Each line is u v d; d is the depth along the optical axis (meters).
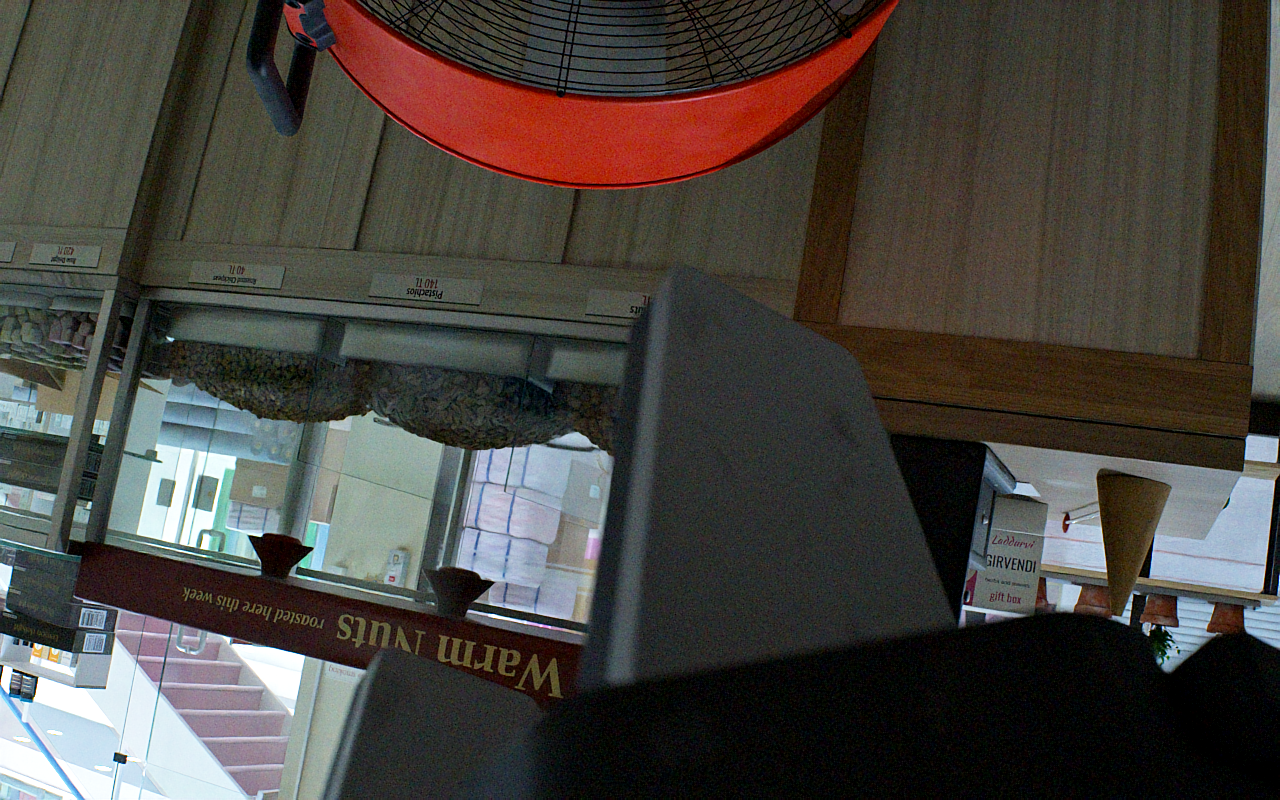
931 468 1.359
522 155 1.179
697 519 0.087
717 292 0.112
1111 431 1.284
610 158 1.164
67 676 6.113
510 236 1.648
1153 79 1.339
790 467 0.099
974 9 1.431
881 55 1.462
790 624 0.085
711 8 1.608
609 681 0.076
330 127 1.794
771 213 1.516
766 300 1.497
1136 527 1.369
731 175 1.552
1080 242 1.336
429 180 1.712
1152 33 1.349
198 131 1.881
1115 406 1.286
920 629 0.093
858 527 0.098
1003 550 1.693
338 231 1.743
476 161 1.232
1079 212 1.343
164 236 1.863
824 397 0.109
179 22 1.878
